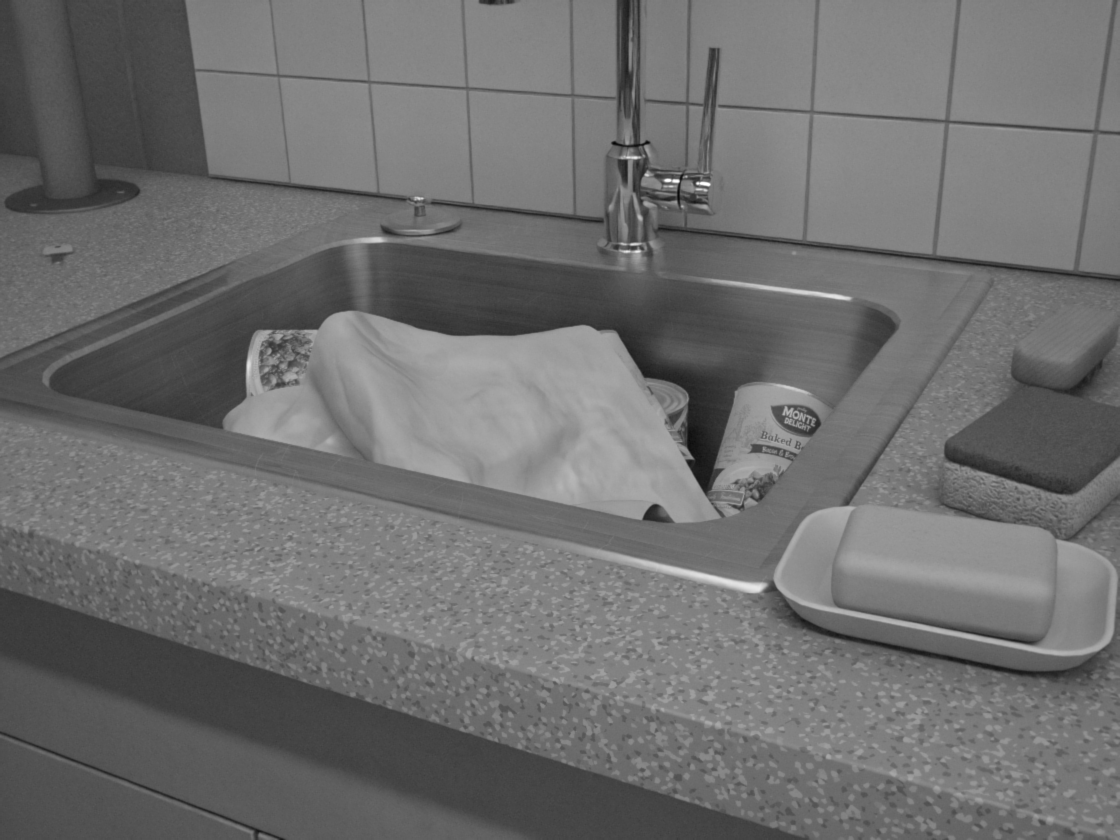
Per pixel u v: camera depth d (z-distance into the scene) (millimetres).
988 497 604
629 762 500
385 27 1117
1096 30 867
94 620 693
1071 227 921
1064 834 424
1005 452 601
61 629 710
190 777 706
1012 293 904
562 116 1072
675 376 978
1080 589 537
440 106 1122
